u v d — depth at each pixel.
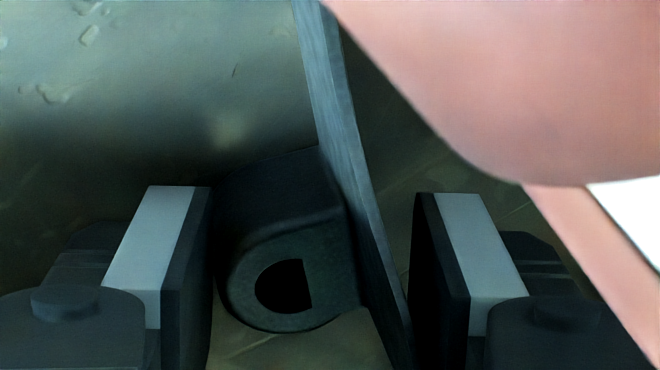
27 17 0.135
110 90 0.141
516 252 0.126
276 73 0.144
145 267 0.106
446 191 0.156
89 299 0.092
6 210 0.147
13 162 0.144
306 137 0.149
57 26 0.136
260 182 0.143
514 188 0.158
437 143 0.152
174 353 0.103
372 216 0.116
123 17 0.137
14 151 0.143
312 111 0.147
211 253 0.138
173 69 0.141
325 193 0.137
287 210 0.136
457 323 0.103
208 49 0.140
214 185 0.150
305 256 0.136
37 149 0.144
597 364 0.087
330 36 0.114
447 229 0.120
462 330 0.103
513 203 0.159
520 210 0.160
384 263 0.113
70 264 0.118
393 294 0.111
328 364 0.168
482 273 0.108
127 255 0.109
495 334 0.092
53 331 0.089
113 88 0.141
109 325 0.091
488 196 0.158
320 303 0.139
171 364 0.103
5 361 0.084
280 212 0.136
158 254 0.110
